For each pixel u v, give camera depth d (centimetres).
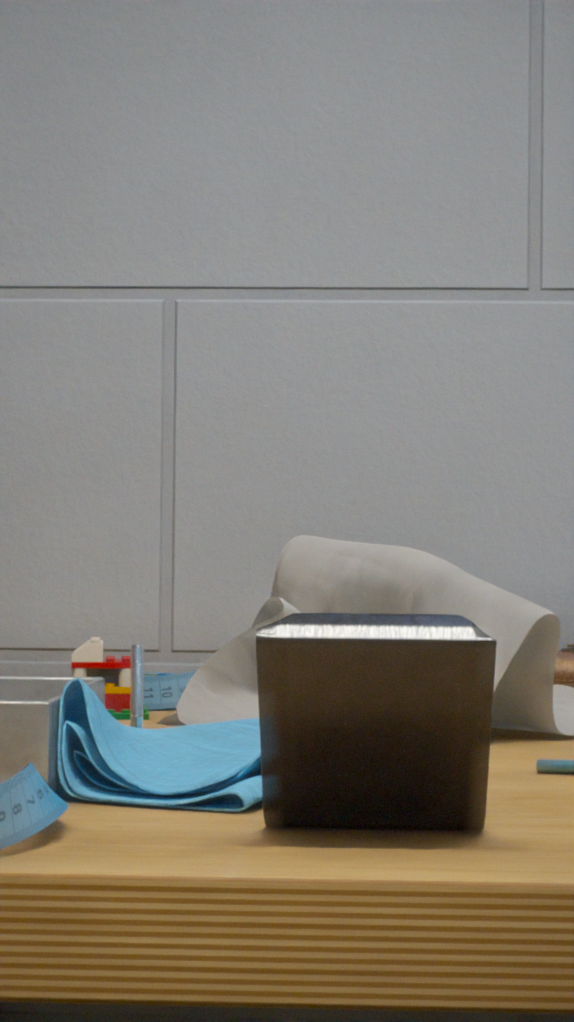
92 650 101.6
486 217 122.8
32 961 52.9
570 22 122.7
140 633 123.4
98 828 61.4
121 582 123.5
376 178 123.2
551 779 76.1
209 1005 52.7
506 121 122.8
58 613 123.7
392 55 123.3
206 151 123.7
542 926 52.2
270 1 123.7
